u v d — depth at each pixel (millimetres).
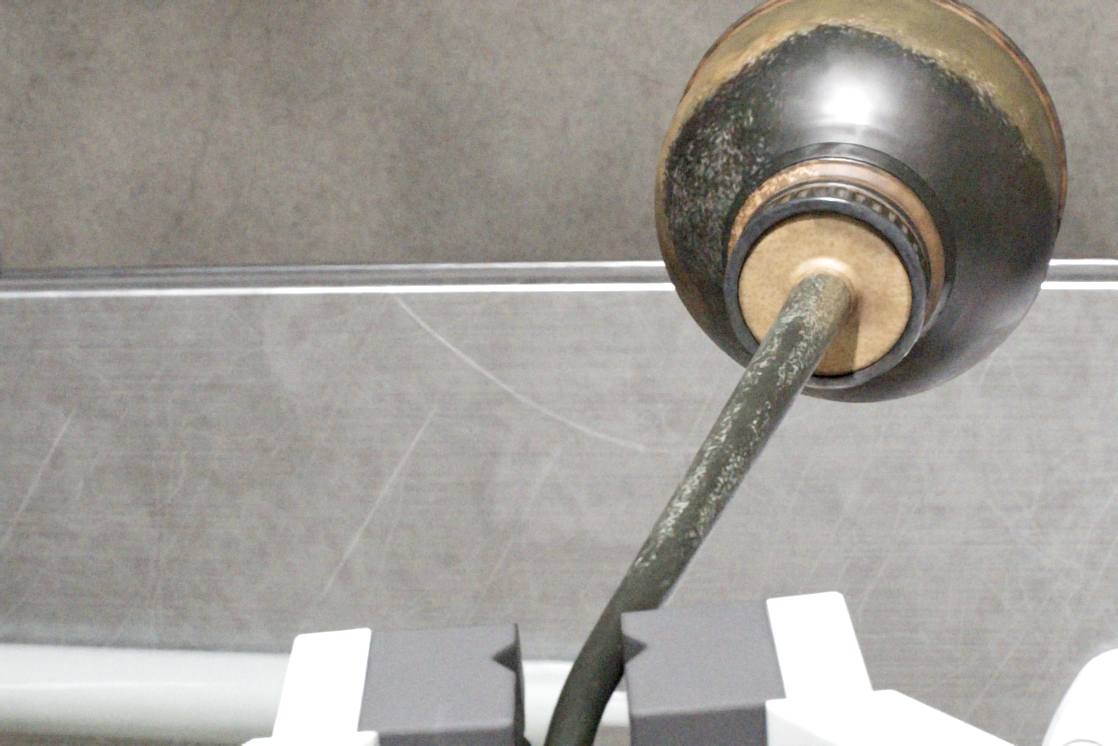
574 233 1425
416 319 565
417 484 569
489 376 563
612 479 560
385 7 1431
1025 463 543
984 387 543
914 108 225
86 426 583
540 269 1208
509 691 132
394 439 569
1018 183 229
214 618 582
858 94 225
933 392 545
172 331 576
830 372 220
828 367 220
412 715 130
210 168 1461
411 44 1431
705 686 130
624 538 561
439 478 568
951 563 548
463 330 563
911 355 232
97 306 579
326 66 1441
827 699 127
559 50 1415
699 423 555
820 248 216
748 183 227
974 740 119
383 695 132
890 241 213
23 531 589
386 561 572
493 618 569
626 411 558
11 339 584
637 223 1417
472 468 566
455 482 567
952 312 228
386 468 570
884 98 225
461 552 569
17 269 1262
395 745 128
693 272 237
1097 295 536
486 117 1427
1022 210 229
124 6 1461
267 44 1447
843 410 549
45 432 585
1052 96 1365
